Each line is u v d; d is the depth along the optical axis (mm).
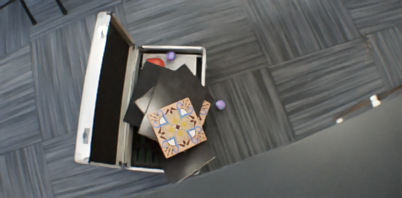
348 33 1212
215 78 1169
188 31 1226
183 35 1222
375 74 1159
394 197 228
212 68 1180
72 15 1270
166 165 971
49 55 1219
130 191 1061
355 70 1165
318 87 1149
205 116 1015
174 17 1246
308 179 238
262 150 1091
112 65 944
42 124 1136
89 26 1250
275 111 1128
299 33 1214
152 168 1044
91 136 805
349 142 245
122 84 1037
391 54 1183
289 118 1120
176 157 977
